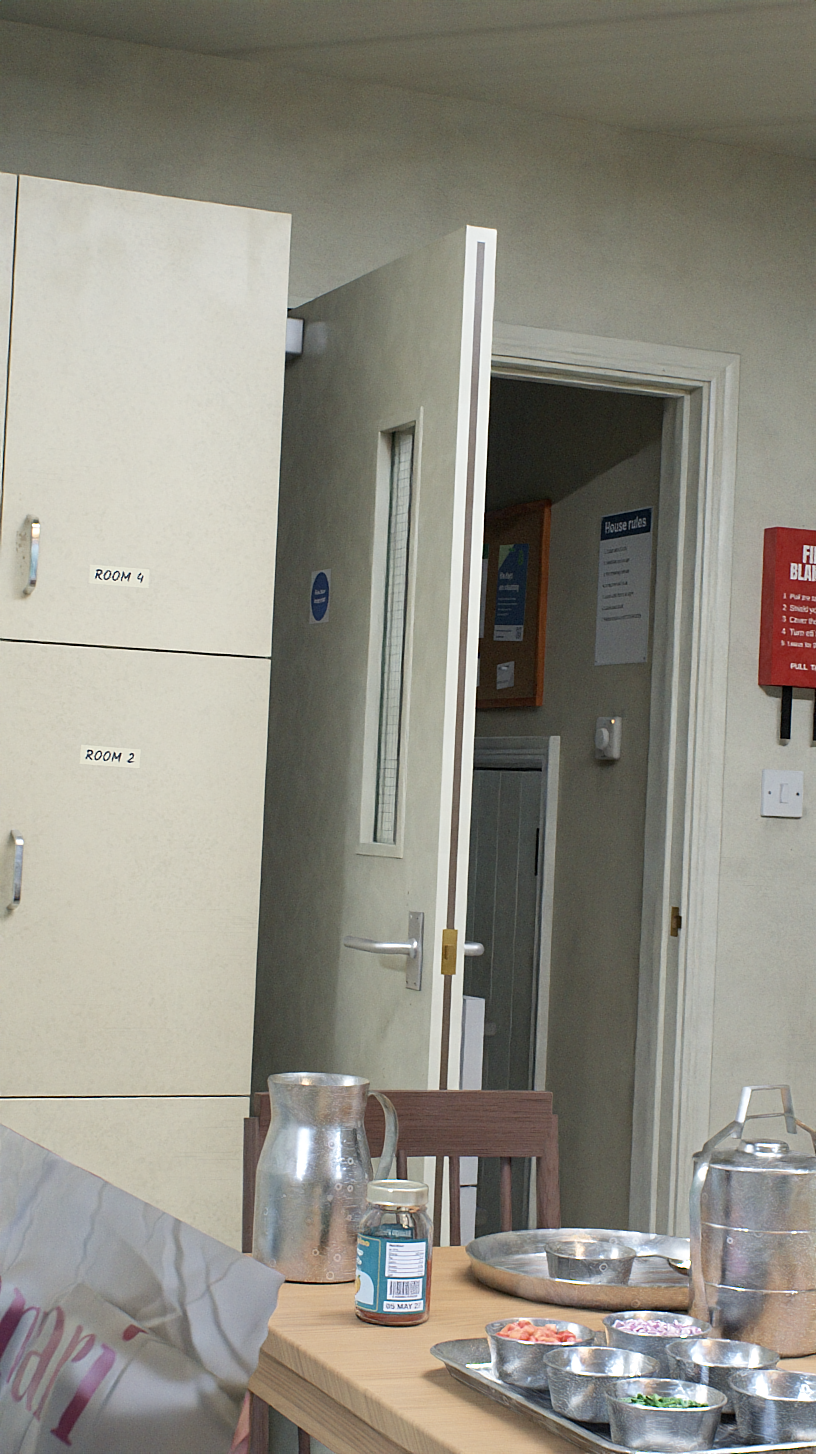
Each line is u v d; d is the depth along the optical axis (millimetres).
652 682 4475
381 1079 3291
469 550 3182
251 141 4025
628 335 4301
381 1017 3303
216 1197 3347
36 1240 399
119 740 3302
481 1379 1856
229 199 4008
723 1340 1929
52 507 3269
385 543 3428
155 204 3333
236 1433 314
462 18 3751
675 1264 2408
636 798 4633
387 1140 2421
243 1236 2686
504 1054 5116
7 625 3243
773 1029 4399
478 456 3190
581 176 4268
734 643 4378
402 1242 2123
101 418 3298
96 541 3293
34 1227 403
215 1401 316
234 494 3372
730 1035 4363
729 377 4361
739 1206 2078
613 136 4294
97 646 3312
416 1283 2128
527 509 5121
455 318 3205
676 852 4355
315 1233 2292
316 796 3575
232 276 3375
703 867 4329
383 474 3421
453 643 3172
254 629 3381
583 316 4266
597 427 4875
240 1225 3360
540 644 5035
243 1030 3366
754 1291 2069
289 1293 2246
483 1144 2818
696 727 4333
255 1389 2244
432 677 3209
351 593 3492
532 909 5029
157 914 3319
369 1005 3344
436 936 3156
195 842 3342
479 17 3742
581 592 4900
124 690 3305
